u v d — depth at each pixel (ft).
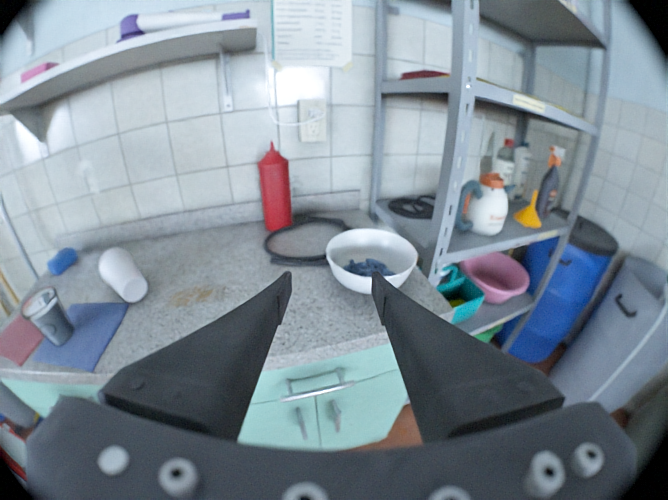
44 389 0.977
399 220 2.292
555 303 3.099
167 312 1.375
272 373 1.350
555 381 3.018
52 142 1.463
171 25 1.174
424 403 0.206
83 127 1.540
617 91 2.136
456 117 1.283
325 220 2.366
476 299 2.598
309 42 1.792
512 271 3.204
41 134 1.365
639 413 1.861
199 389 0.183
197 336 0.267
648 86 1.553
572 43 1.581
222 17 1.219
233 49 1.627
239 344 0.261
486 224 1.979
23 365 0.809
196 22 1.217
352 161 2.476
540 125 2.840
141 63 1.388
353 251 1.800
